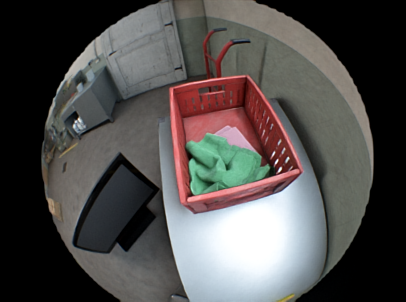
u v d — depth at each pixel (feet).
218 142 1.645
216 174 1.294
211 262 1.224
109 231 3.129
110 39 3.046
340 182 1.059
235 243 1.299
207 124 1.896
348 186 0.889
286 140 1.125
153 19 3.151
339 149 1.039
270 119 1.320
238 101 1.902
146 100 6.726
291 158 1.097
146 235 3.991
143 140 5.584
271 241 1.257
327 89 0.943
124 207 3.366
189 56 6.041
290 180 1.117
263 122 1.504
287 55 1.354
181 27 4.283
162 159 1.779
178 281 3.228
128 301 2.075
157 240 3.914
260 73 2.419
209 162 1.515
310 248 1.103
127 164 2.802
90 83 3.971
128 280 3.054
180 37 4.863
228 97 1.803
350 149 0.828
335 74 0.649
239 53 2.942
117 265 3.355
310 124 1.525
